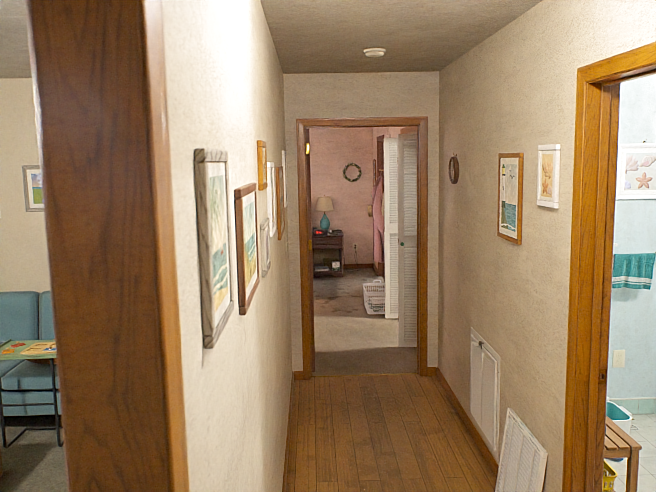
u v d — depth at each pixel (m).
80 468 0.768
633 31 1.906
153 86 0.723
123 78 0.704
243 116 1.782
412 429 4.088
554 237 2.567
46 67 0.699
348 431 4.078
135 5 0.693
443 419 4.234
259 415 2.055
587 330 2.361
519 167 2.918
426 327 5.016
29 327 4.610
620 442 2.854
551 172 2.545
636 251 4.100
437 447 3.827
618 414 4.000
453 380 4.513
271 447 2.558
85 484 0.771
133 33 0.697
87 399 0.756
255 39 2.260
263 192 2.462
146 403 0.759
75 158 0.715
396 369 5.253
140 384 0.755
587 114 2.245
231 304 1.284
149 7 0.712
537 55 2.708
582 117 2.259
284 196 4.156
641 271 4.025
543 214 2.683
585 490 2.446
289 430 4.009
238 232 1.525
